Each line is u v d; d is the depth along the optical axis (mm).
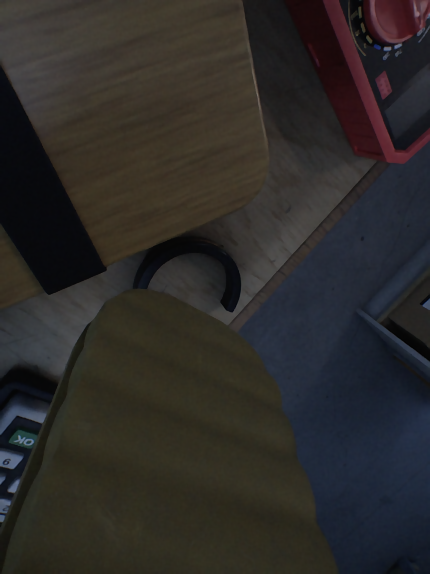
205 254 239
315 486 2271
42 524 72
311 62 205
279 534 102
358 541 2927
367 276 1567
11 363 229
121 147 127
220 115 133
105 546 75
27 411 220
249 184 149
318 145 230
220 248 227
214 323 180
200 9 116
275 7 187
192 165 138
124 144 127
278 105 210
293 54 200
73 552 71
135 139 127
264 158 146
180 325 162
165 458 101
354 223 1410
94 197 132
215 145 138
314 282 1481
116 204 136
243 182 148
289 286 1447
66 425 92
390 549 3259
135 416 106
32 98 112
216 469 108
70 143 121
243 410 138
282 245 256
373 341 1788
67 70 112
